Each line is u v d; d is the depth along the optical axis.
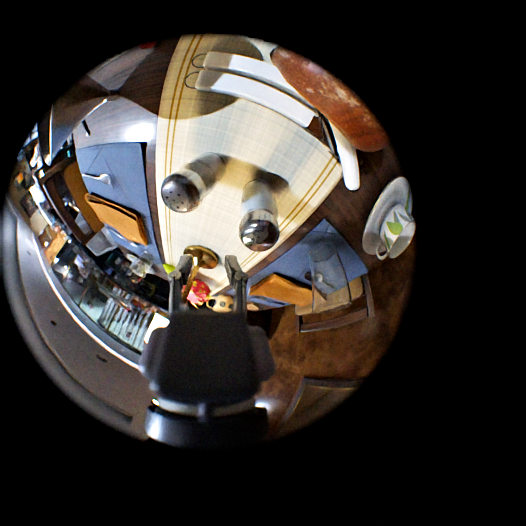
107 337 1.563
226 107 0.069
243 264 0.274
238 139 0.096
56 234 2.351
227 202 0.166
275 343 0.752
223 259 0.285
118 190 0.206
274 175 0.113
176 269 0.104
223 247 0.249
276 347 0.708
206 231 0.228
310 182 0.098
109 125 0.088
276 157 0.096
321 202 0.107
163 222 0.247
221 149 0.110
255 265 0.265
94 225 0.387
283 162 0.097
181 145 0.116
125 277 2.024
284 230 0.165
